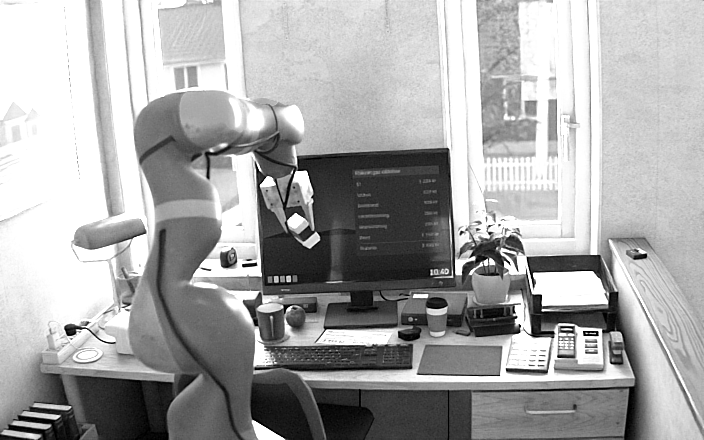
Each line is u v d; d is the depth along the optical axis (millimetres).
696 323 1689
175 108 1438
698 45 2177
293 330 2284
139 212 2771
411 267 2229
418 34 2326
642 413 1868
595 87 2314
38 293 2170
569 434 1885
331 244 2238
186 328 1329
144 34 2656
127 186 2673
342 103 2428
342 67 2396
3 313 1980
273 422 1862
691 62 2197
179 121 1434
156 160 1448
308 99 2443
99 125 2575
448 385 1896
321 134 2468
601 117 2295
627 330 2126
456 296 2352
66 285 2339
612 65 2247
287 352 2093
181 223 1390
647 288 1940
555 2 2395
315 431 1908
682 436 1445
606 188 2358
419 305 2302
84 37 2448
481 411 1907
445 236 2215
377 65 2375
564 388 1847
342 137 2460
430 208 2211
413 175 2206
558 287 2243
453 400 2656
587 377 1839
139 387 2842
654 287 1942
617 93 2269
